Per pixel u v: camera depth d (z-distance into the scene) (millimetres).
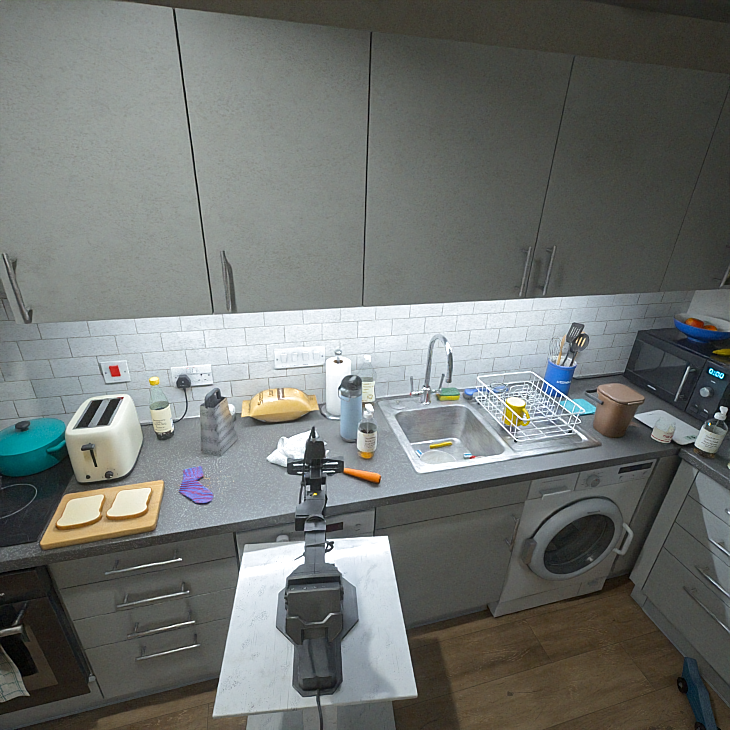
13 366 1449
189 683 1630
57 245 1056
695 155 1419
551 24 1434
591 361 2146
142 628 1355
